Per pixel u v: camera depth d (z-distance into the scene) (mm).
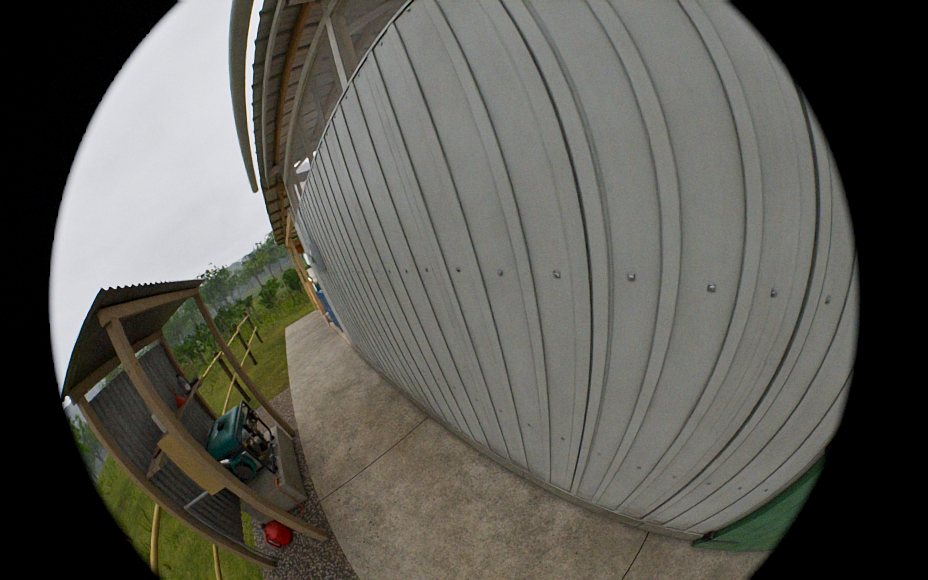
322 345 4163
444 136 442
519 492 1087
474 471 1327
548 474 896
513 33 207
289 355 4233
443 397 1334
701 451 269
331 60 582
